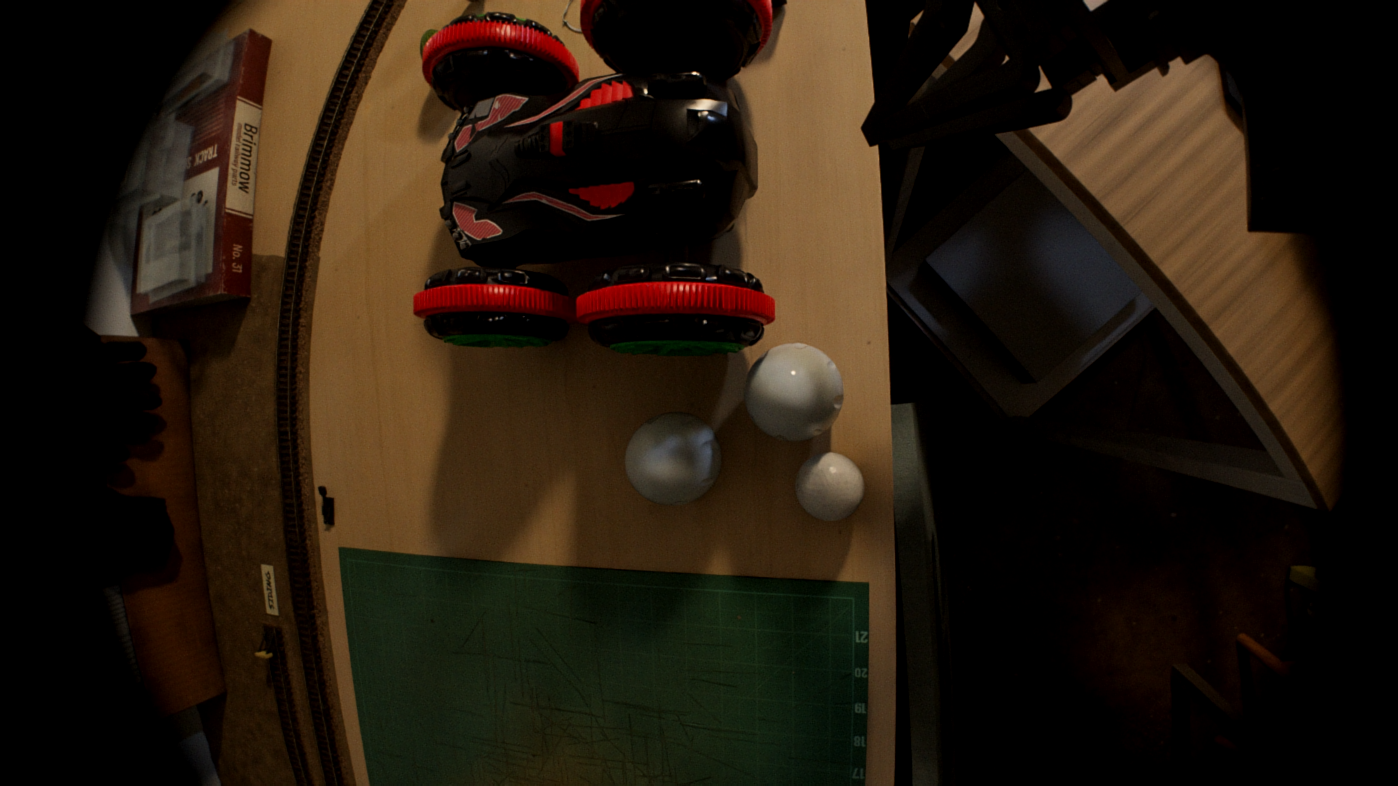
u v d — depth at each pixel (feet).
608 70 1.289
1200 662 3.928
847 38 1.156
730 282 0.937
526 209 1.046
